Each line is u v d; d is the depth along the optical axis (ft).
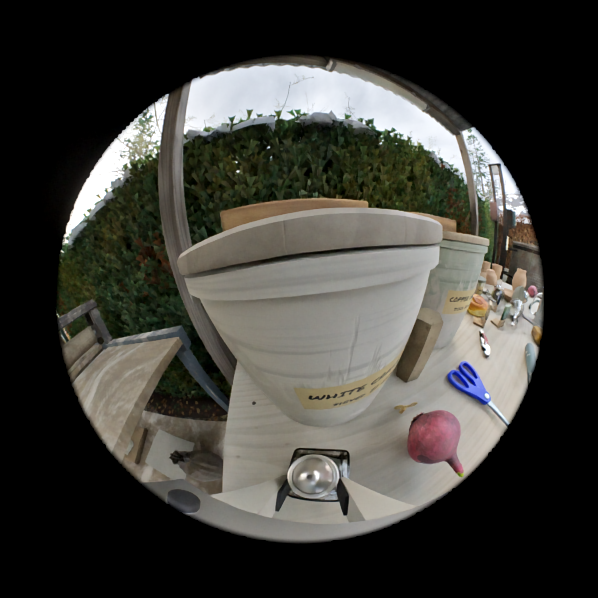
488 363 0.401
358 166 1.459
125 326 1.655
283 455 0.406
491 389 0.260
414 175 1.678
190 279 0.206
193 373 1.320
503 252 1.760
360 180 1.619
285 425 0.557
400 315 0.215
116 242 1.034
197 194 1.280
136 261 1.409
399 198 1.821
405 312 0.220
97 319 0.753
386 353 0.263
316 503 0.183
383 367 0.298
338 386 0.281
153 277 1.505
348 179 1.485
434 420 0.258
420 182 1.677
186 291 1.113
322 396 0.307
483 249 0.352
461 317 0.599
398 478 0.196
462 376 0.447
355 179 1.627
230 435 0.487
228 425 0.542
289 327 0.200
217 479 0.815
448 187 1.741
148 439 0.965
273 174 1.410
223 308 0.221
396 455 0.296
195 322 1.240
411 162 1.510
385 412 0.515
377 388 0.381
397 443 0.346
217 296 0.181
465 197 1.874
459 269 0.472
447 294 0.567
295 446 0.447
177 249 0.958
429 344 0.498
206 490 0.583
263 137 1.228
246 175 1.393
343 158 1.412
